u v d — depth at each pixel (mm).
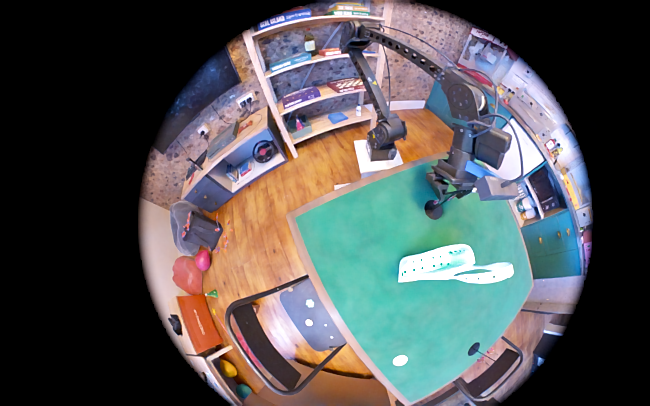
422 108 1703
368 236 355
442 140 1483
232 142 682
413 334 285
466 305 307
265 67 446
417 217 375
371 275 329
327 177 1231
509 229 385
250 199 1142
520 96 421
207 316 644
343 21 289
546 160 503
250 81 503
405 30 437
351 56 244
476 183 162
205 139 620
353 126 1447
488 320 286
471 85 118
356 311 302
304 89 783
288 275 984
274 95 742
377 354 266
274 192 1172
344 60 733
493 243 365
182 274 620
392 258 342
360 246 347
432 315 302
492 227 381
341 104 1279
